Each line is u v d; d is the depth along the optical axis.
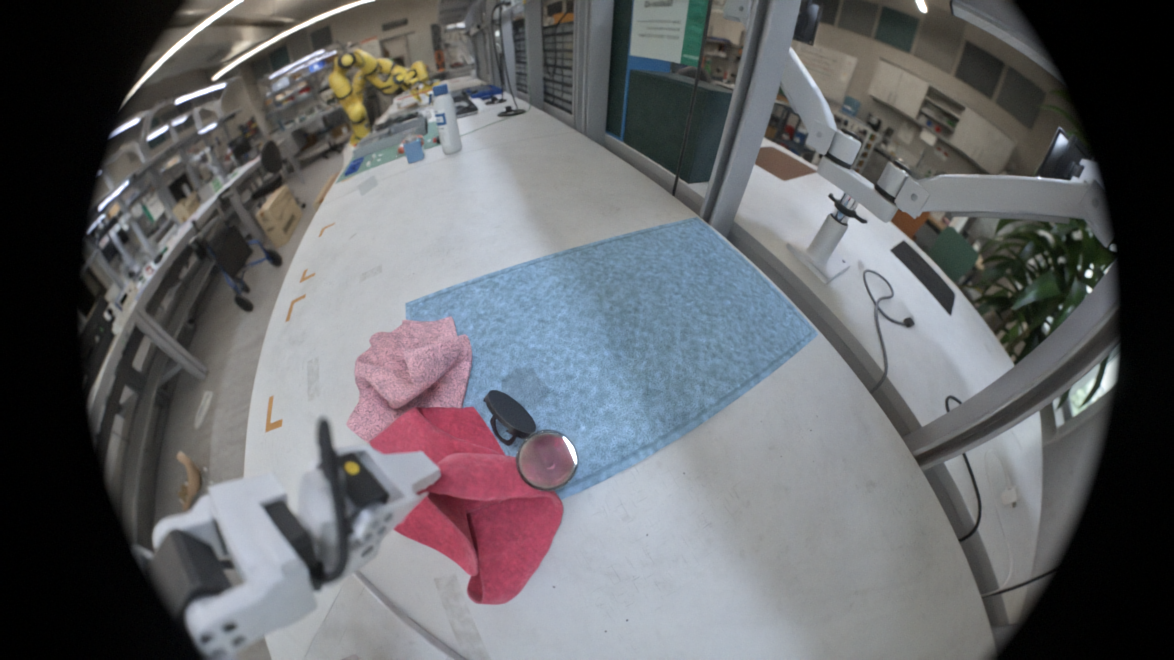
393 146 0.869
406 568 0.176
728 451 0.273
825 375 0.332
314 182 2.778
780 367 0.339
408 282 0.402
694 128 0.549
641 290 0.405
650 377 0.322
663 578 0.195
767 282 0.435
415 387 0.250
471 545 0.171
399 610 0.145
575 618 0.170
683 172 0.643
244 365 1.023
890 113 2.226
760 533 0.216
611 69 0.694
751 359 0.341
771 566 0.193
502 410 0.243
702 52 0.366
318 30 2.807
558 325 0.360
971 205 0.170
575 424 0.284
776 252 0.499
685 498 0.243
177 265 0.880
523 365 0.323
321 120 4.256
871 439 0.268
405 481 0.118
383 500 0.095
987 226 1.316
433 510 0.202
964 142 1.318
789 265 0.478
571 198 0.566
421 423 0.240
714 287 0.418
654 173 0.741
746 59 0.304
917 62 1.428
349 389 0.284
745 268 0.452
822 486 0.239
